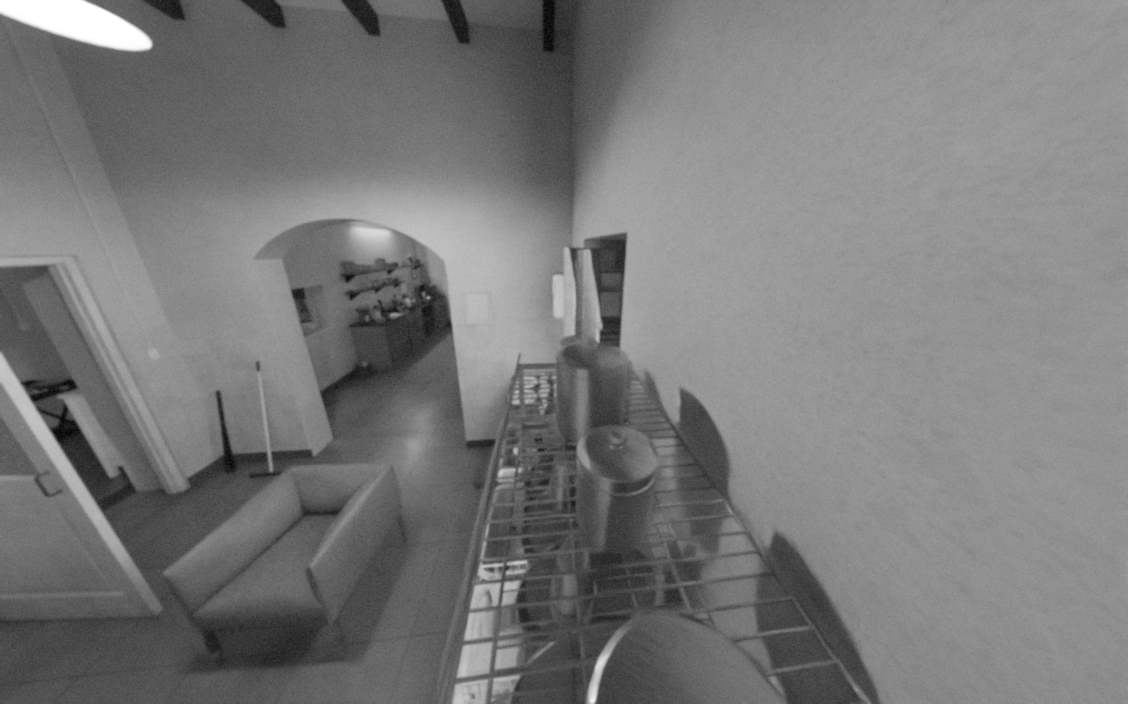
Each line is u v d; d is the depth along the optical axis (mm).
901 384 198
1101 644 126
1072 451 133
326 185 2296
